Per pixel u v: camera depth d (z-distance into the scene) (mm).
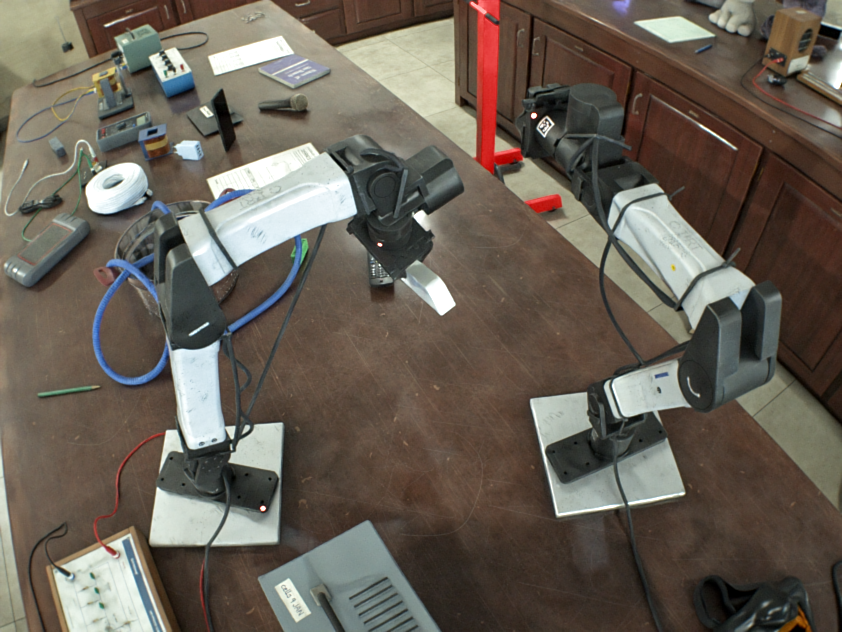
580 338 1054
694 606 719
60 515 859
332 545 649
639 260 2441
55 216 1421
